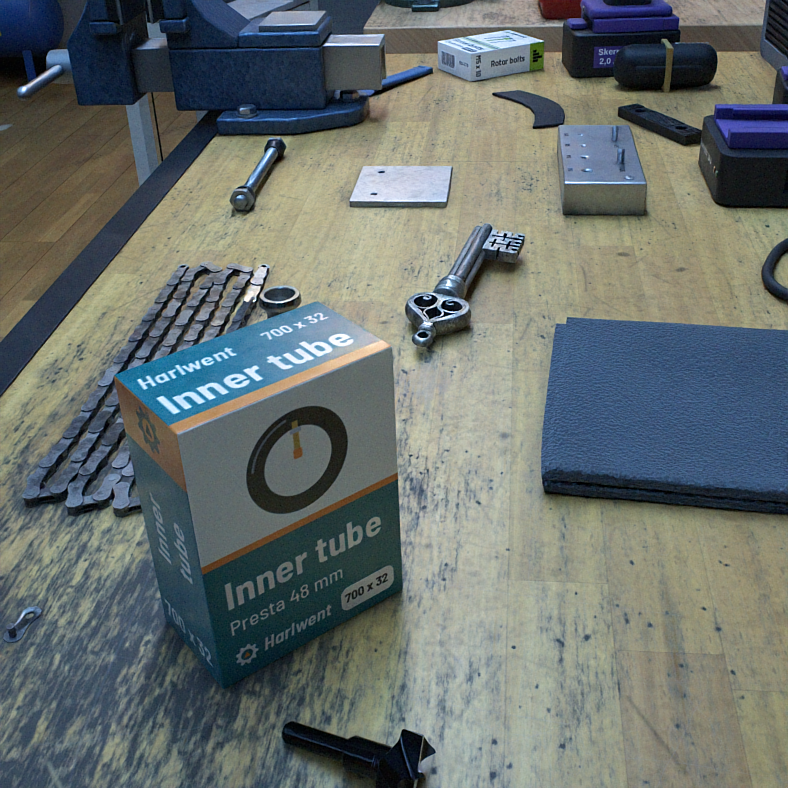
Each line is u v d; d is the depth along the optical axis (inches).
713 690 14.41
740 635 15.30
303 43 36.43
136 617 16.13
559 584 16.42
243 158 35.20
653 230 28.54
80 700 14.69
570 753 13.59
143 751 13.88
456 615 15.91
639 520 17.72
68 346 23.97
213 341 14.40
